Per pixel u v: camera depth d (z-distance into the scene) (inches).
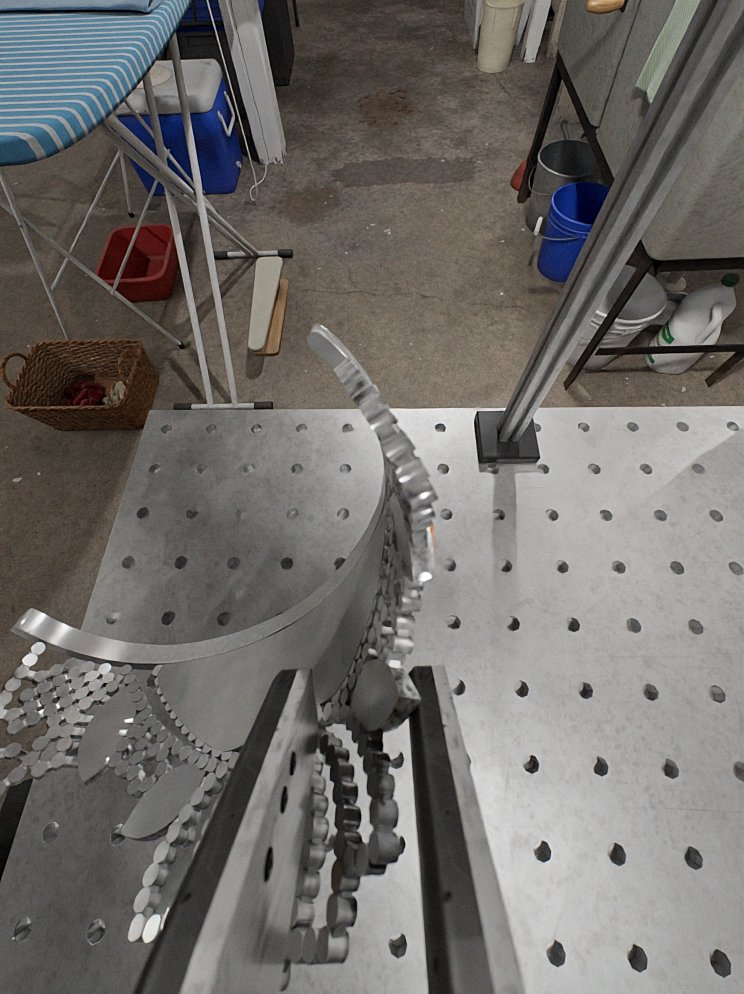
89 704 5.32
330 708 3.90
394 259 68.29
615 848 11.25
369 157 81.94
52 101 23.35
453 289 64.64
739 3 5.38
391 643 3.28
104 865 11.13
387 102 91.59
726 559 14.07
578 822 11.15
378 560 4.17
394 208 74.37
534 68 95.43
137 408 52.60
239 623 13.74
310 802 3.45
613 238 8.30
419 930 10.34
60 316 54.86
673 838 10.94
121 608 14.11
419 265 67.41
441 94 91.87
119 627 13.83
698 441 16.11
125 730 5.16
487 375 56.92
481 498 15.40
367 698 3.41
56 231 74.97
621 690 12.47
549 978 9.90
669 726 12.03
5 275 70.05
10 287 68.66
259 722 2.97
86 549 47.90
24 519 49.89
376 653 3.53
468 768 2.47
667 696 12.36
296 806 2.91
